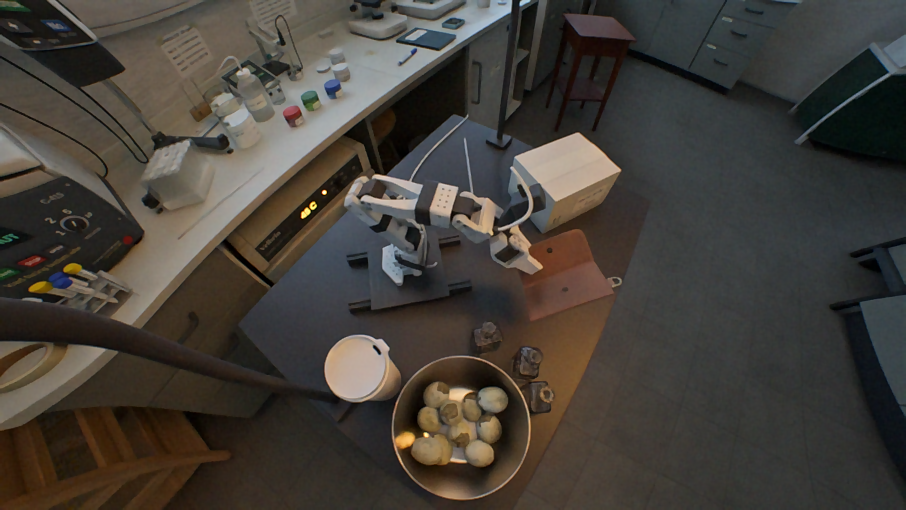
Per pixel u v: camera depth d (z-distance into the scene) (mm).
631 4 2513
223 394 897
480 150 849
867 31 2136
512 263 447
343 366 395
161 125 894
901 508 979
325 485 1070
